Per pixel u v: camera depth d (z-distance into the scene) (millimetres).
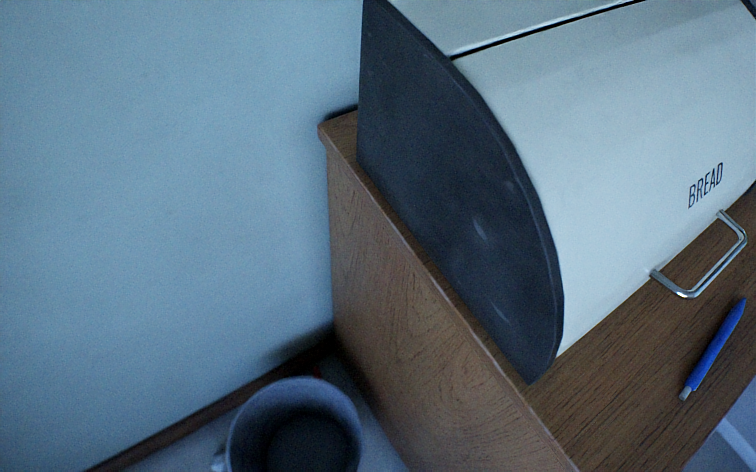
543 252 254
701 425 336
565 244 266
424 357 524
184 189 444
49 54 273
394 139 353
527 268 273
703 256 440
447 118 279
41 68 276
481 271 323
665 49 338
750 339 390
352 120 479
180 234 489
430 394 570
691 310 400
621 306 392
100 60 300
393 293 521
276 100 432
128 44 305
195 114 387
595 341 369
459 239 331
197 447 964
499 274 304
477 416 458
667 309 397
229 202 501
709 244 451
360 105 380
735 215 482
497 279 309
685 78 336
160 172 409
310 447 1003
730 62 371
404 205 390
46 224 367
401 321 541
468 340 369
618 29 332
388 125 351
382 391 836
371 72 338
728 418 950
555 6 326
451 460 630
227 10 334
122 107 337
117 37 296
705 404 347
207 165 440
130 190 402
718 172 360
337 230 616
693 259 436
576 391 341
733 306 409
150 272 504
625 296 354
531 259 266
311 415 1041
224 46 355
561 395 338
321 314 932
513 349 332
